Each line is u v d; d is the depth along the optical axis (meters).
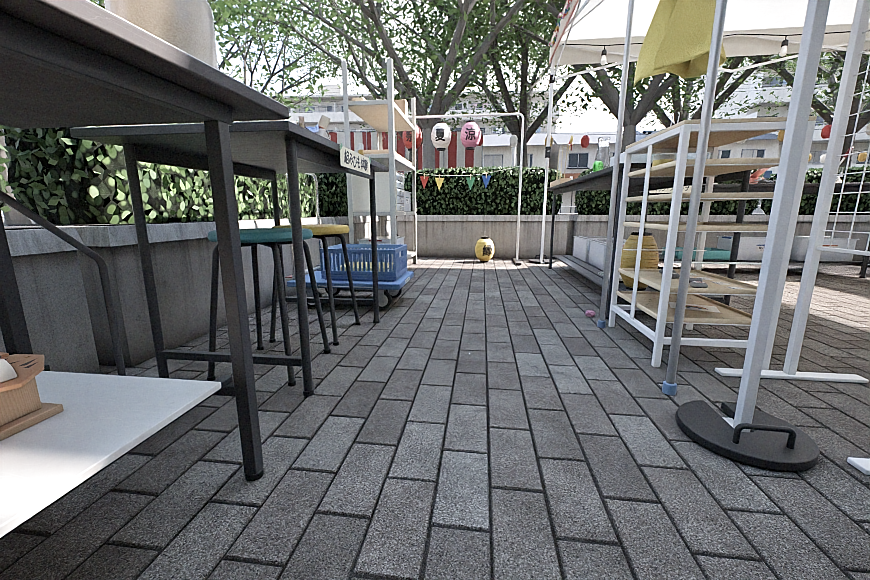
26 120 0.717
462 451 0.810
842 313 1.879
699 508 0.651
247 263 1.844
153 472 0.742
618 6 3.023
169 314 1.388
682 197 1.142
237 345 0.665
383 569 0.541
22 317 0.741
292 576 0.531
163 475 0.734
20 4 0.315
